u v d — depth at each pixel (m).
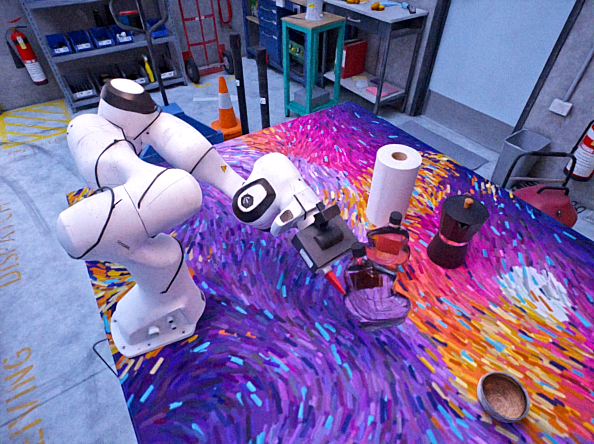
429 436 0.681
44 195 2.553
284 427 0.690
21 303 1.898
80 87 3.630
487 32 2.683
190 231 1.077
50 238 2.246
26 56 3.230
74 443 1.427
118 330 0.826
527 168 2.563
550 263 0.996
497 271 0.974
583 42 2.156
